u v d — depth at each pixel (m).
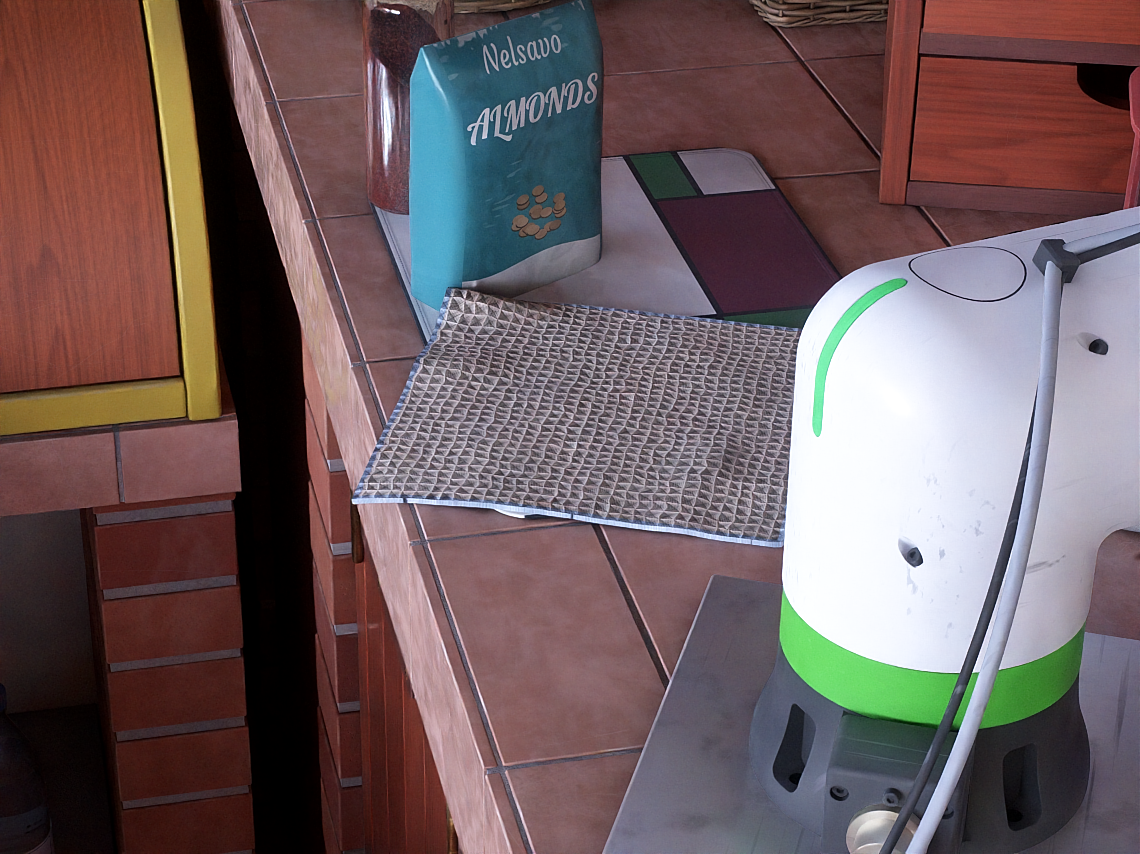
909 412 1.047
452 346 1.560
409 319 1.602
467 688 1.274
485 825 1.228
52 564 2.798
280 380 2.435
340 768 2.104
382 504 1.473
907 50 1.698
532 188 1.592
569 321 1.590
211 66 2.804
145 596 2.219
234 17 2.038
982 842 1.137
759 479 1.434
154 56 2.093
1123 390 1.067
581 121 1.601
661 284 1.642
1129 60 1.684
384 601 1.842
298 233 1.751
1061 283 1.068
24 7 2.119
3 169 2.051
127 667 2.253
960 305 1.058
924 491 1.059
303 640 2.475
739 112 1.885
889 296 1.062
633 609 1.335
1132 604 1.344
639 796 1.178
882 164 1.740
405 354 1.563
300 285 1.772
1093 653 1.280
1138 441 1.075
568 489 1.422
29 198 2.051
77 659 2.865
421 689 1.394
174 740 2.298
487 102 1.545
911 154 1.752
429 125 1.553
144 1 2.127
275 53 1.968
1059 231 1.114
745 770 1.196
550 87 1.573
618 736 1.240
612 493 1.419
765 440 1.471
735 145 1.834
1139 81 1.264
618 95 1.908
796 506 1.120
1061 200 1.738
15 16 2.110
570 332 1.577
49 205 2.055
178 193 2.066
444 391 1.513
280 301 2.360
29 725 2.857
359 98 1.897
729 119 1.874
